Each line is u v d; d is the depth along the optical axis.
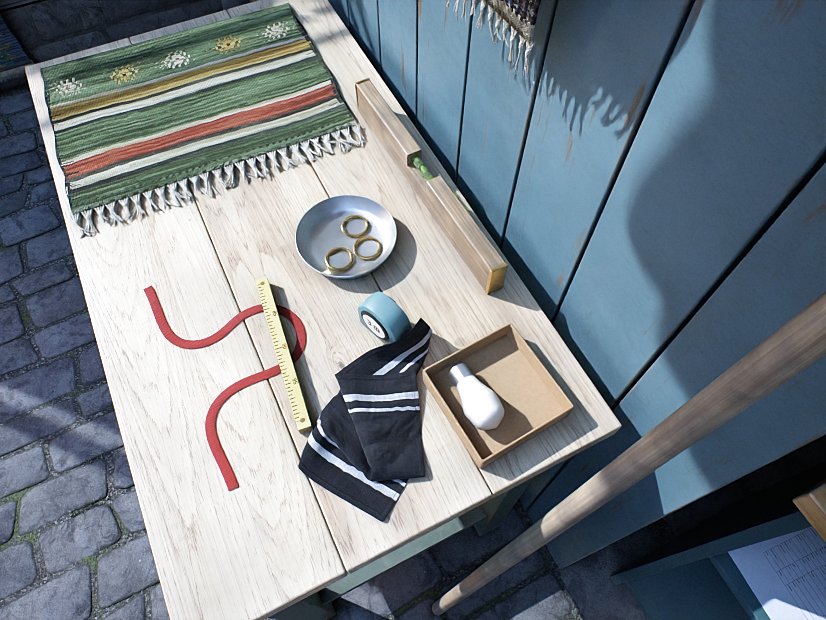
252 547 0.644
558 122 0.640
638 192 0.565
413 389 0.725
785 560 0.920
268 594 0.622
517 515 1.413
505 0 0.554
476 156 0.865
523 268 0.869
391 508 0.663
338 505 0.666
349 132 0.939
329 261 0.824
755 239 0.470
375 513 0.658
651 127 0.515
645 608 1.234
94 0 2.024
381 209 0.848
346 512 0.663
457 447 0.699
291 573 0.632
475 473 0.684
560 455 0.695
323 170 0.910
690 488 0.689
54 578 1.344
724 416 0.416
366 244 0.839
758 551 0.926
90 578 1.344
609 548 1.378
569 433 0.708
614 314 0.690
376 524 0.656
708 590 1.251
